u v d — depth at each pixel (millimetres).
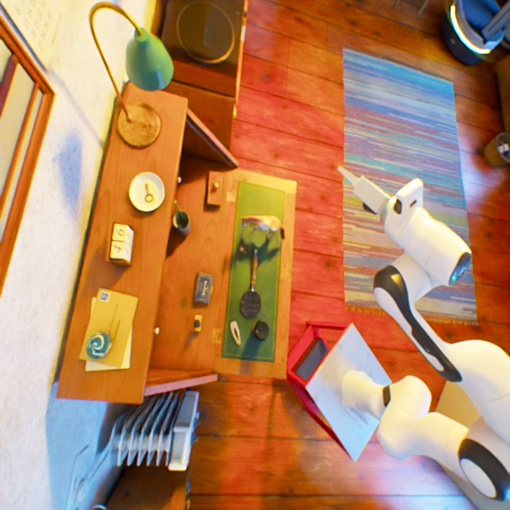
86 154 710
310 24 2405
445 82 2641
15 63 434
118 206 753
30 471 616
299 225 2010
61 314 673
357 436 1178
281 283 1106
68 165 636
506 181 2577
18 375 543
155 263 746
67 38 583
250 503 1599
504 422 510
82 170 699
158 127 810
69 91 610
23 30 457
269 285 1093
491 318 2237
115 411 1168
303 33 2368
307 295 1921
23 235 516
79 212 706
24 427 579
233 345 1018
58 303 655
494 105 2743
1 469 524
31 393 590
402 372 1971
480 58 2682
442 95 2598
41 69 516
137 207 747
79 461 847
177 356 969
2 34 408
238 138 2035
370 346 1955
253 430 1677
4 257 457
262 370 1025
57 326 662
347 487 1736
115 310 698
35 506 650
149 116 804
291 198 1190
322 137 2205
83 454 870
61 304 669
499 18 2352
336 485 1724
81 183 701
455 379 542
